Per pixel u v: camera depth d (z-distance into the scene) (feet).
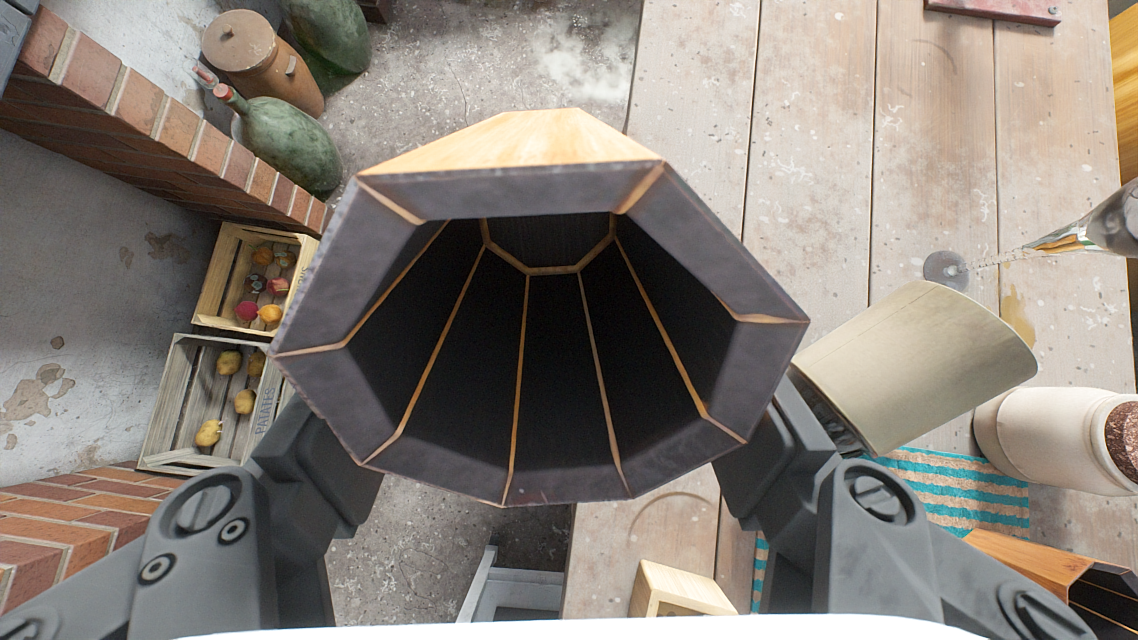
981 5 1.577
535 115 0.310
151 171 2.937
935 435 1.353
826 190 1.483
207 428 3.835
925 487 1.314
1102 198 1.494
